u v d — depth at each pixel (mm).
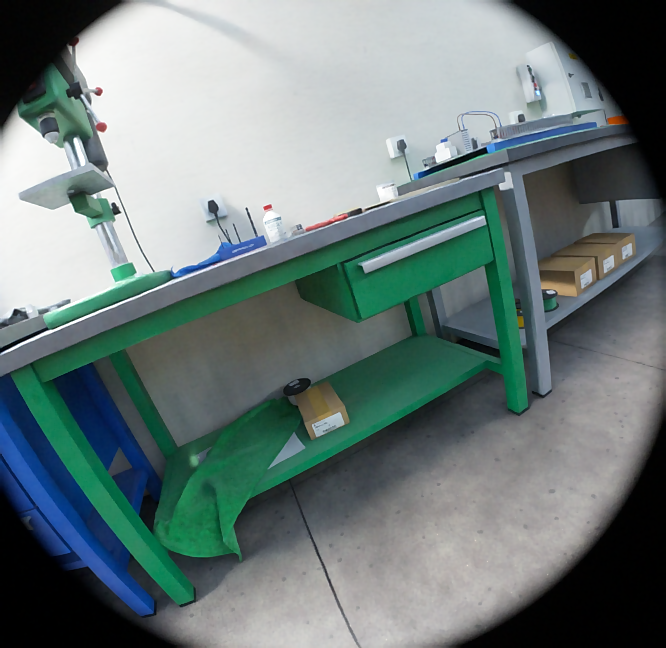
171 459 1153
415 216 789
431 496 862
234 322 1282
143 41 1013
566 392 1030
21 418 671
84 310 592
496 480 830
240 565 833
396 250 744
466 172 975
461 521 756
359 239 750
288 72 1199
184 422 1275
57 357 582
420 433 1122
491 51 1487
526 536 650
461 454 966
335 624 612
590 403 938
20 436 593
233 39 1113
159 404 1233
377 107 1338
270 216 1121
